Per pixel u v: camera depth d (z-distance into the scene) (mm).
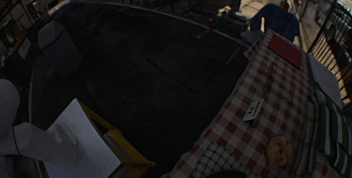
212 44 1637
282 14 771
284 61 412
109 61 1584
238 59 1449
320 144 122
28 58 1755
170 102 1172
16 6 1365
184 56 1519
